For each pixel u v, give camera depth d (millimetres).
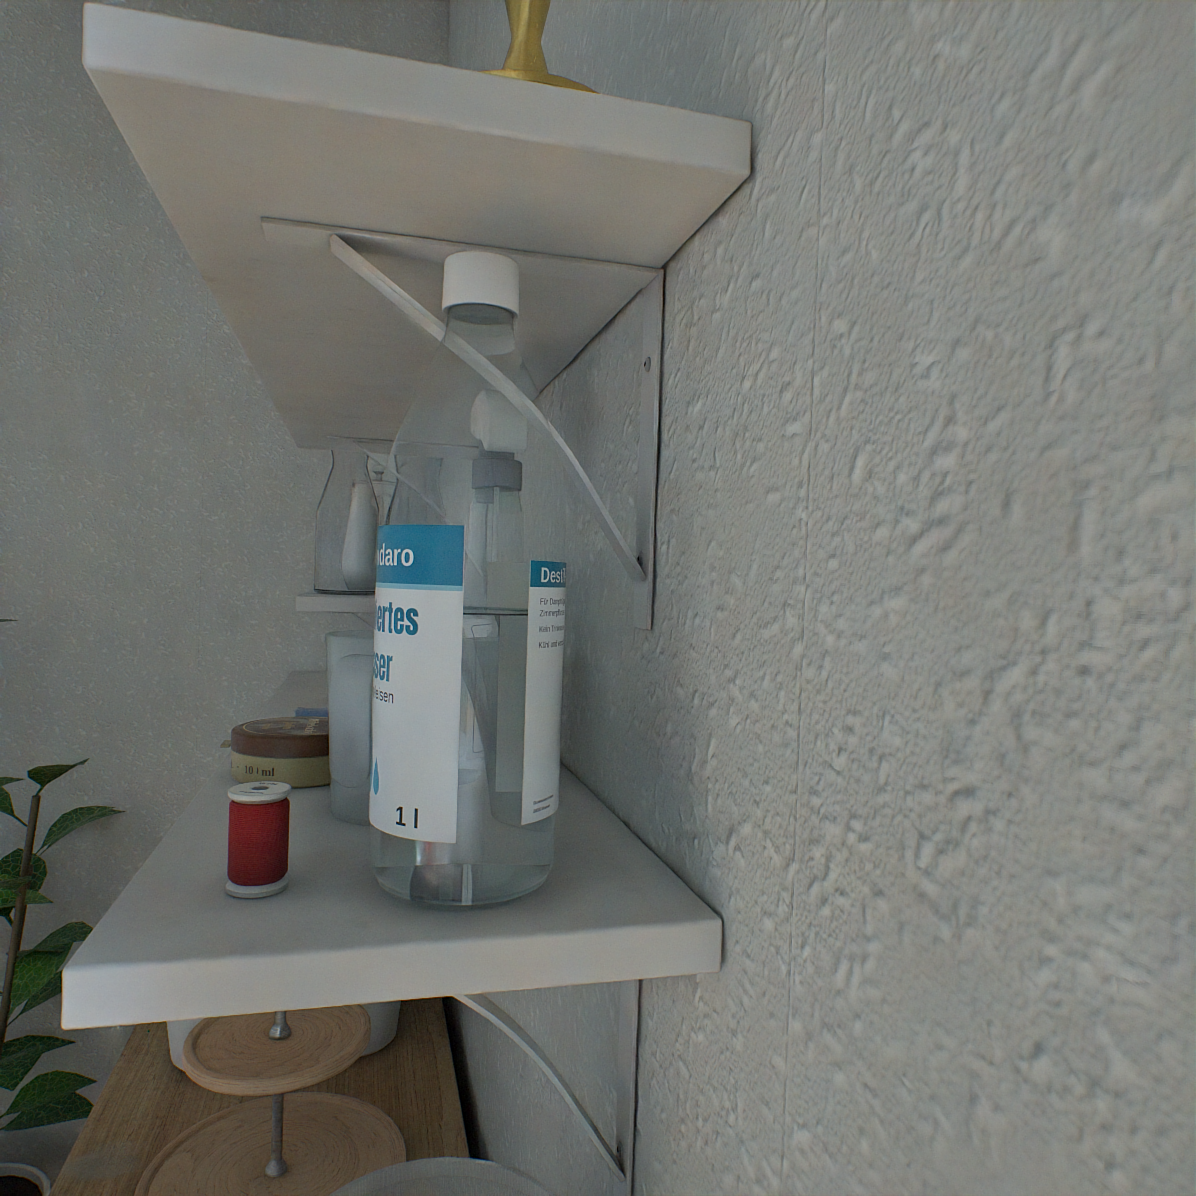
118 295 1828
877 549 257
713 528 379
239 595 1905
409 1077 1088
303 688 986
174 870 383
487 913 346
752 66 353
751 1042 329
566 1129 608
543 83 322
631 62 524
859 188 272
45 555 1807
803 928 293
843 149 282
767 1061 316
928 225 237
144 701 1862
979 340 216
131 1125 977
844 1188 264
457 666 338
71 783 1831
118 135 1819
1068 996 183
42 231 1789
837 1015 271
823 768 283
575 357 647
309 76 300
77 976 289
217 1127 947
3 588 1789
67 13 1789
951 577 224
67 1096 1687
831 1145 272
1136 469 171
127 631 1850
